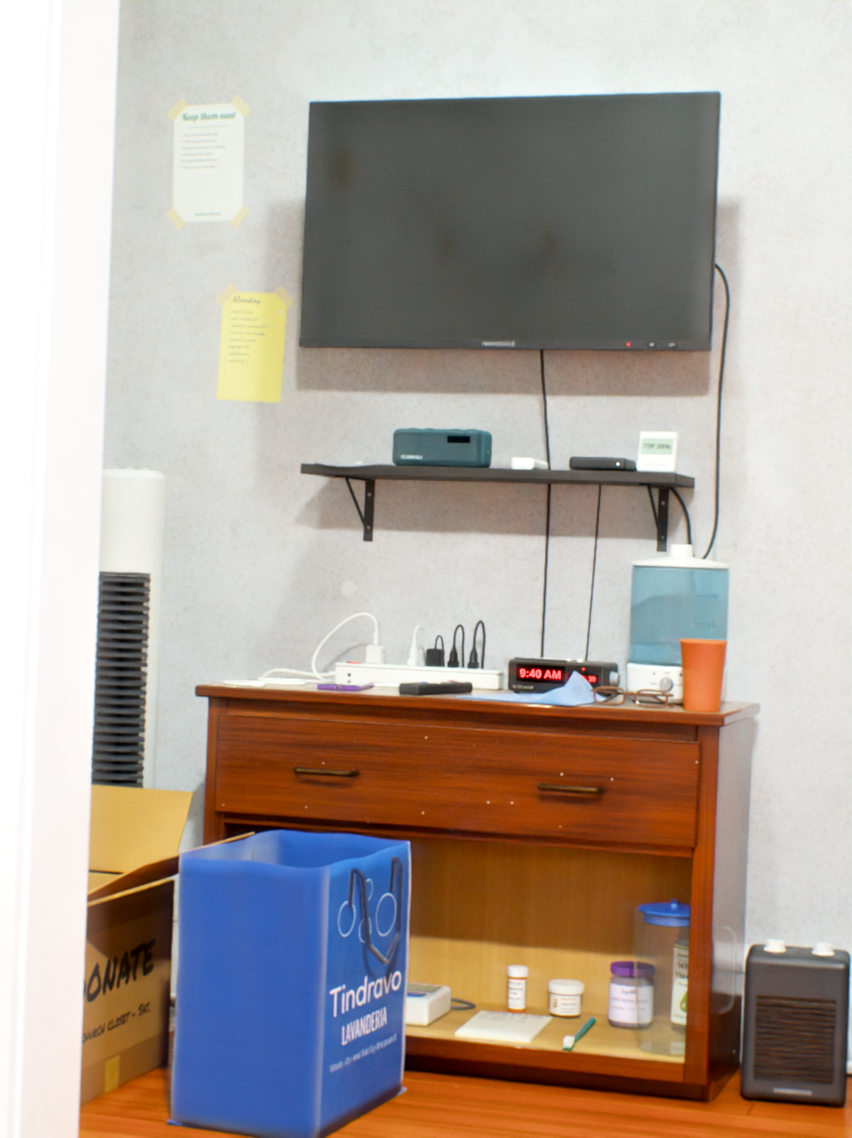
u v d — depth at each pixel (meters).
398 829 3.670
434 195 3.885
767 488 3.885
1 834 2.161
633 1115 3.474
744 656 3.895
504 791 3.597
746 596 3.894
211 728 3.768
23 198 2.158
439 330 3.881
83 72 2.218
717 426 3.785
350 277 3.929
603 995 3.898
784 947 3.664
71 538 2.231
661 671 3.667
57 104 2.168
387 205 3.910
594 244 3.801
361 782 3.668
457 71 4.053
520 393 4.016
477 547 4.038
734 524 3.901
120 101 4.249
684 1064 3.531
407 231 3.899
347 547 4.110
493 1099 3.543
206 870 3.292
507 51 4.026
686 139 3.756
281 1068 3.245
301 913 3.235
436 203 3.884
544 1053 3.596
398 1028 3.530
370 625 4.096
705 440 3.917
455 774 3.621
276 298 4.153
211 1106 3.284
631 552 3.955
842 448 3.847
